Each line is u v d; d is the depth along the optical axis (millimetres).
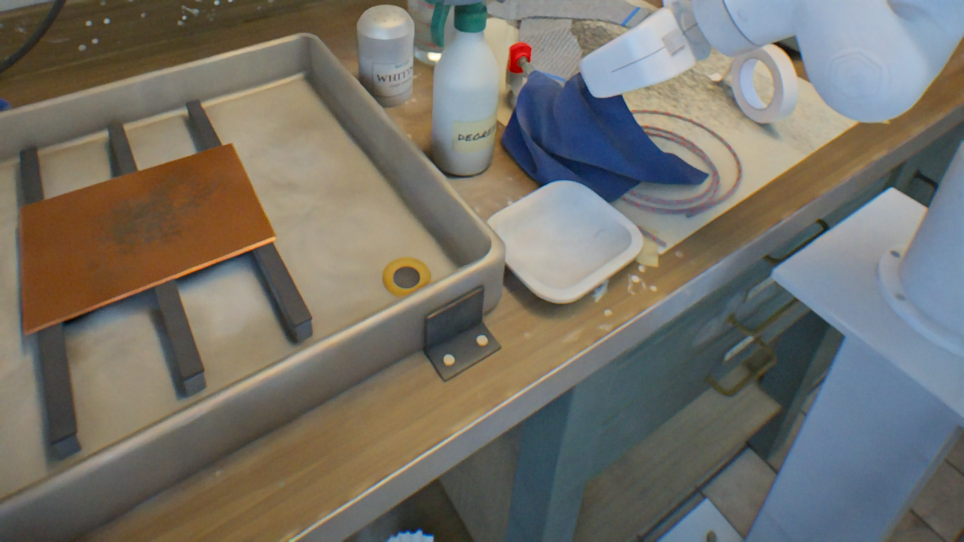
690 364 826
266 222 601
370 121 713
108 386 486
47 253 564
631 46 546
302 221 634
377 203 657
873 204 703
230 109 788
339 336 463
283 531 410
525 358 517
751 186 692
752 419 1205
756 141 759
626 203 668
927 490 1243
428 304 498
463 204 579
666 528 1185
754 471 1272
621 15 1017
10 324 529
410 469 449
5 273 572
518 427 804
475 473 957
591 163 679
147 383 489
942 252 552
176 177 650
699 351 824
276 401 449
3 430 456
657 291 575
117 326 530
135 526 411
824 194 687
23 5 830
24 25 821
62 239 578
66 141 723
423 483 468
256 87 826
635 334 564
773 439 1262
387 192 671
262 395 438
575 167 710
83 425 461
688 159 729
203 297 556
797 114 806
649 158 693
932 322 565
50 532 386
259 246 578
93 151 716
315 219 637
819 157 737
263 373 438
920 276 575
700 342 812
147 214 605
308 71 856
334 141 740
